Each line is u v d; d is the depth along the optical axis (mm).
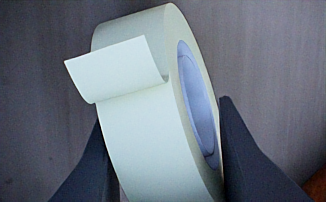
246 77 267
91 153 222
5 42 265
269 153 280
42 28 262
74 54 266
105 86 207
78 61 203
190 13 257
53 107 276
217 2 255
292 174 284
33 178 290
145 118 215
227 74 267
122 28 228
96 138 228
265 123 275
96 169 216
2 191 294
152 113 215
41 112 277
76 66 204
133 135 216
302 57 263
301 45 261
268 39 260
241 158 216
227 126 230
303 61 263
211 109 257
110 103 217
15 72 270
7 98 275
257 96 270
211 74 267
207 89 258
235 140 223
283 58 263
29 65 269
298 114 273
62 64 268
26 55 267
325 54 262
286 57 263
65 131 280
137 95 216
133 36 224
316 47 261
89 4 257
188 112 227
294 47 261
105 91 209
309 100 270
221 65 265
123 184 221
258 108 272
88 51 265
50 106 276
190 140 218
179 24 243
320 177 275
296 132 276
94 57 203
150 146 216
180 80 229
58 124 279
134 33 225
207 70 266
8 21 262
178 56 250
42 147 284
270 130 276
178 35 238
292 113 272
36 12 260
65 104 275
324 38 259
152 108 215
